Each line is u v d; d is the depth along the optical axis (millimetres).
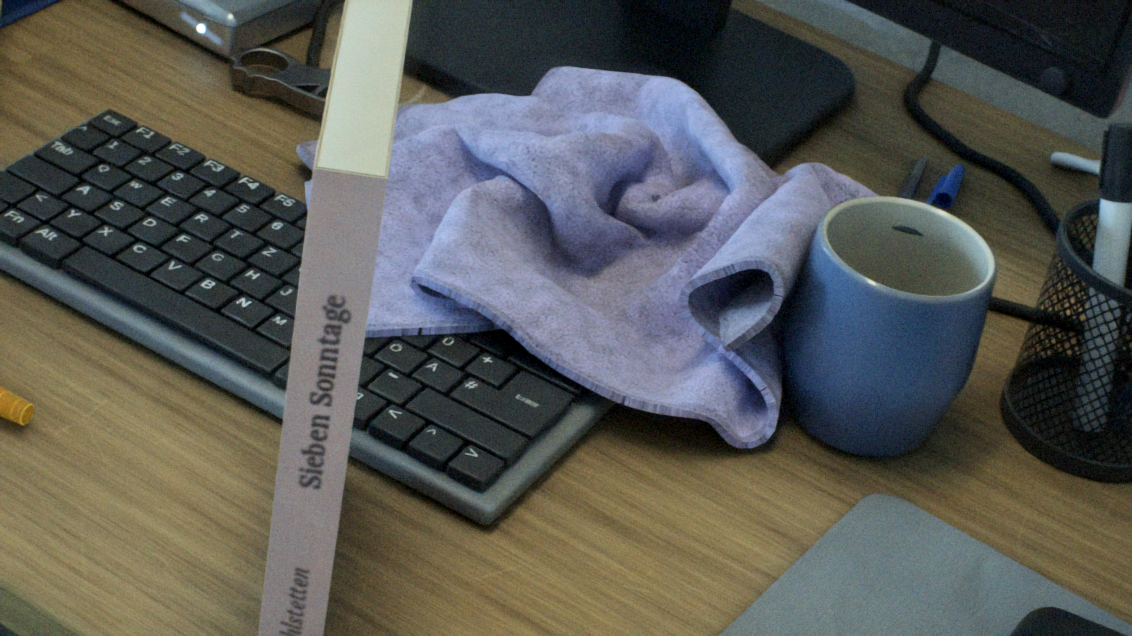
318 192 660
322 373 699
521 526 895
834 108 1201
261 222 1005
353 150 668
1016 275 1112
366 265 675
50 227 975
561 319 957
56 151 1024
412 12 1192
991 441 995
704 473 942
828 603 882
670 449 952
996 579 911
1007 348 1057
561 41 1196
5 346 932
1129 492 981
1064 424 1009
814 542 917
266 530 867
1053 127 1288
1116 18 1010
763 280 966
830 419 956
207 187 1028
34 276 959
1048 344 1066
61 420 899
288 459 719
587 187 1018
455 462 891
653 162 1075
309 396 704
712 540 908
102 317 948
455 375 938
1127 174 970
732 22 1251
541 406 930
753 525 920
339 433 712
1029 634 837
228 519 869
